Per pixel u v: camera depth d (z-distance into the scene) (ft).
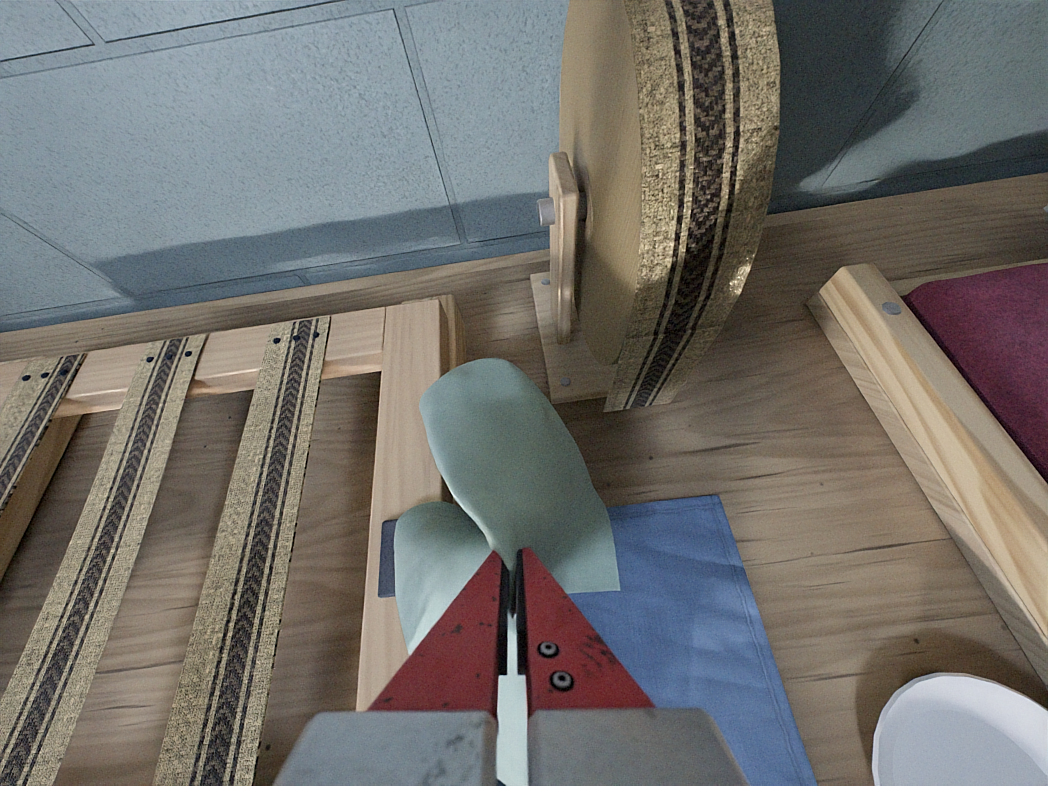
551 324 1.129
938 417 0.800
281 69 0.851
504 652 0.248
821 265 1.192
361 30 0.807
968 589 0.768
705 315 0.569
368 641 0.607
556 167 0.688
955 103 1.094
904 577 0.788
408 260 1.392
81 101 0.862
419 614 0.487
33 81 0.821
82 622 0.673
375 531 0.688
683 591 0.810
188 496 1.029
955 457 0.778
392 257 1.371
